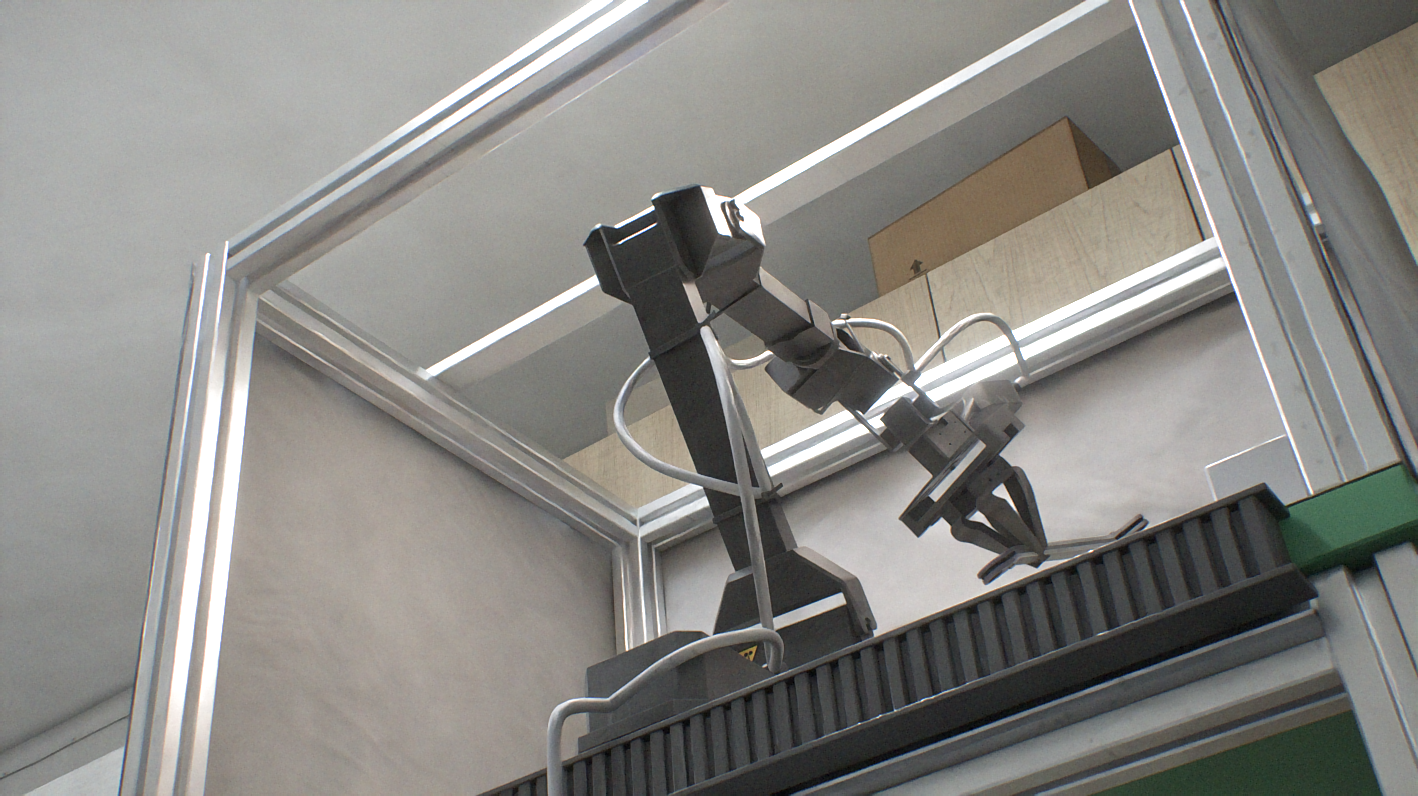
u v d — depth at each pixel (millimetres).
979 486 1340
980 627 735
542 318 1520
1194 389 1490
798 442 1693
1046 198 2413
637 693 875
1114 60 2523
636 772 813
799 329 1278
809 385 1323
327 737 1320
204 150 2522
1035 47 1299
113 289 2760
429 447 1599
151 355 2907
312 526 1407
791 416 2499
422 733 1414
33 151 2496
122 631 3673
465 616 1531
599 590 1747
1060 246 2329
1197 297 1511
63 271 2715
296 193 2613
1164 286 1508
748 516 930
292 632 1330
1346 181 1097
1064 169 2414
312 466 1439
